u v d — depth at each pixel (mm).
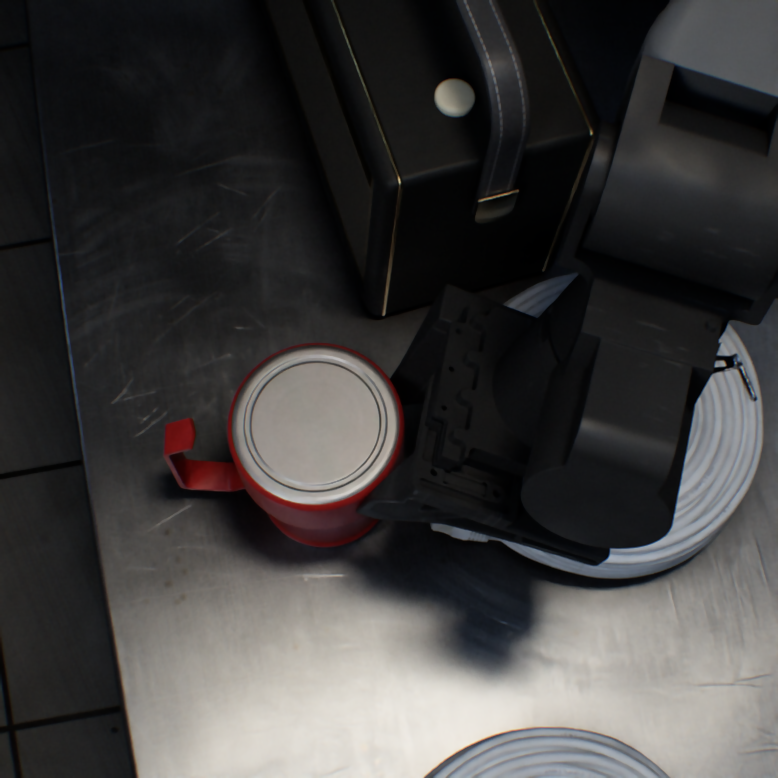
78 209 831
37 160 1829
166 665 752
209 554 773
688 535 743
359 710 754
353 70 689
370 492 682
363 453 685
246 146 853
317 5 703
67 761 1595
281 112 863
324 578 775
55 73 859
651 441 498
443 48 697
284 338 817
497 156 662
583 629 778
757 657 781
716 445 761
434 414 624
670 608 786
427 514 680
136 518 776
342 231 825
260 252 832
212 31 877
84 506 1690
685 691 772
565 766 697
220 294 822
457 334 645
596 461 502
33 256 1786
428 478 622
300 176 850
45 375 1738
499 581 783
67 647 1636
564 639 775
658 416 503
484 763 698
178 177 843
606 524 536
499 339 646
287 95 867
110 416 793
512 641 773
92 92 857
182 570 769
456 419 626
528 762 697
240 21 881
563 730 708
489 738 711
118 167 842
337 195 814
